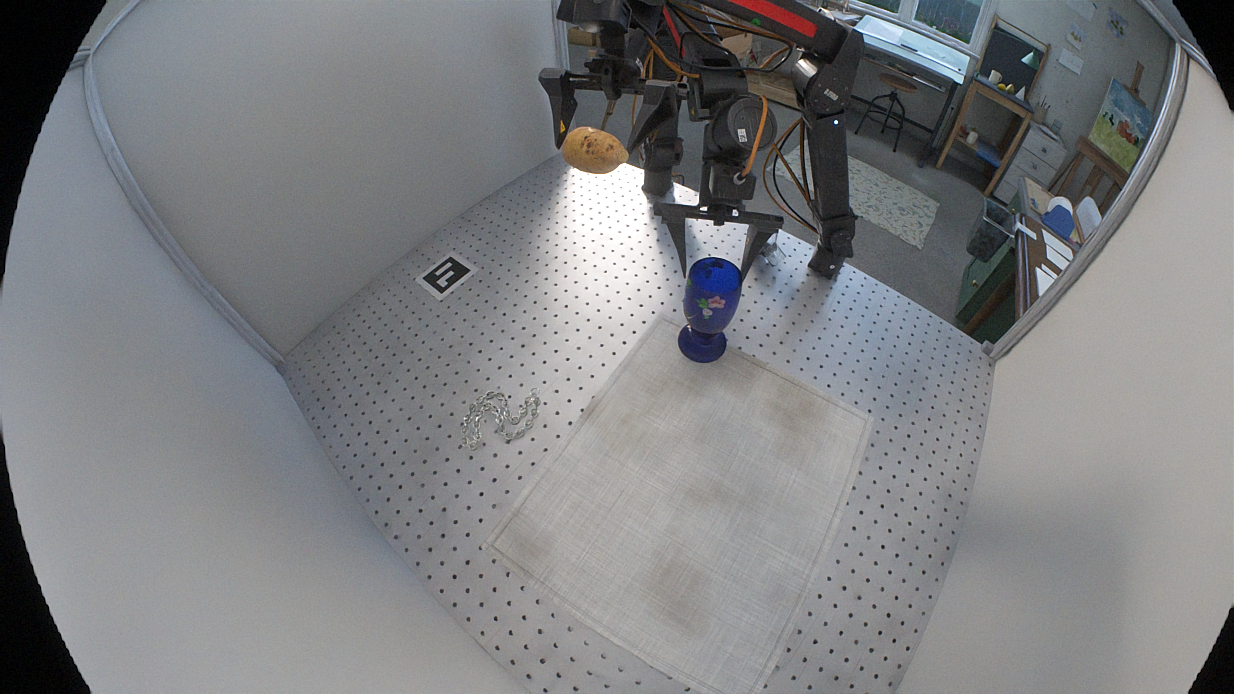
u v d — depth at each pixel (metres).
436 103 0.625
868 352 0.624
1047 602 0.223
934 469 0.508
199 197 0.357
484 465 0.522
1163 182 0.197
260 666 0.114
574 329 0.647
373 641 0.231
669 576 0.445
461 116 0.685
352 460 0.516
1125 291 0.278
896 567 0.437
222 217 0.406
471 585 0.434
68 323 0.083
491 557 0.455
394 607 0.312
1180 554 0.089
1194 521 0.087
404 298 0.691
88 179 0.123
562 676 0.380
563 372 0.603
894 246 2.038
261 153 0.414
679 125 2.754
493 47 0.640
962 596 0.360
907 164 2.623
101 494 0.074
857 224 2.132
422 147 0.657
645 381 0.592
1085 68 1.397
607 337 0.639
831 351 0.625
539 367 0.608
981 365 0.609
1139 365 0.226
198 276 0.396
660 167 0.805
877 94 2.910
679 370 0.603
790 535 0.468
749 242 0.511
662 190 0.840
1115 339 0.282
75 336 0.090
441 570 0.441
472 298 0.687
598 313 0.665
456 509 0.486
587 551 0.461
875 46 2.159
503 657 0.388
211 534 0.156
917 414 0.559
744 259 0.521
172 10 0.146
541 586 0.436
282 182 0.469
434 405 0.570
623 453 0.532
